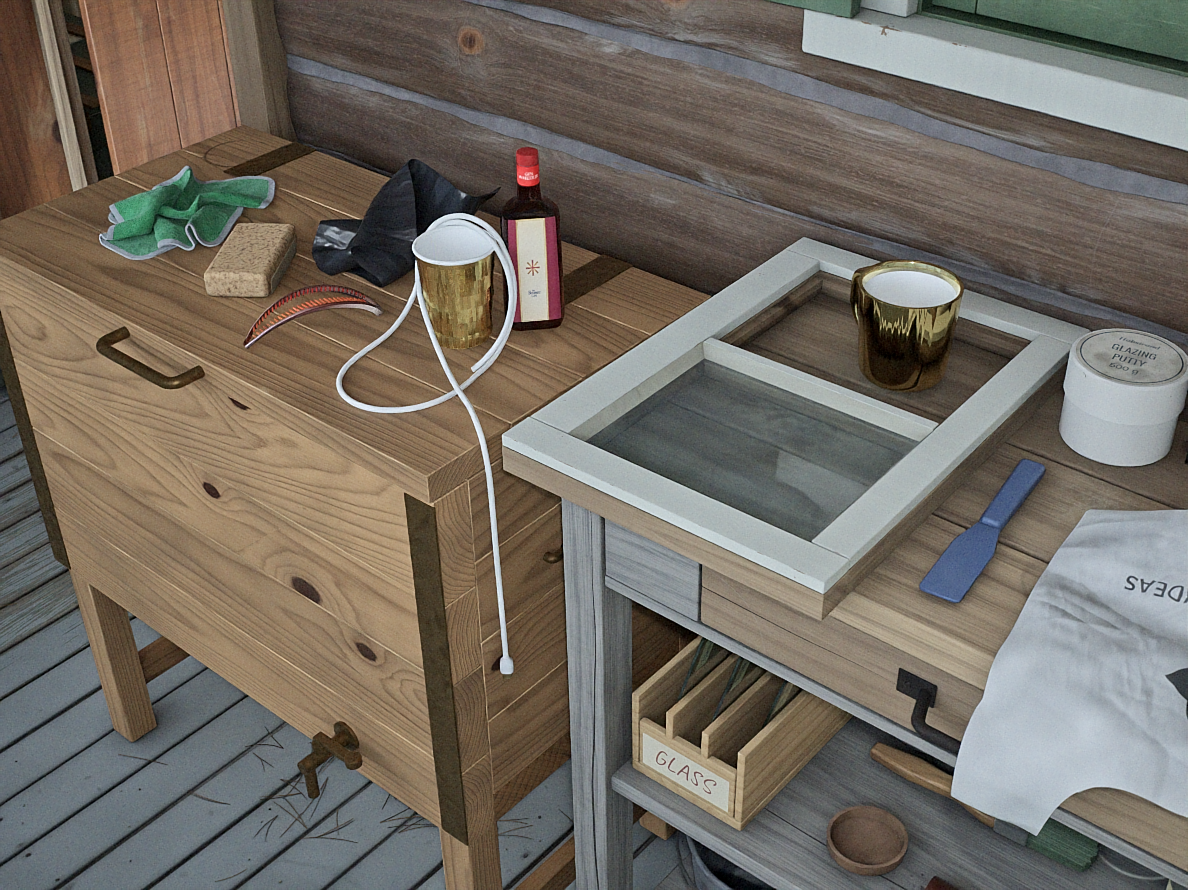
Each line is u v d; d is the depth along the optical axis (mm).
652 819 1873
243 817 1926
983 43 1203
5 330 1667
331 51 1818
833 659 1145
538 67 1598
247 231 1547
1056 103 1170
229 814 1925
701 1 1415
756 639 1195
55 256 1574
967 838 1361
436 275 1346
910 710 1115
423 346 1403
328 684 1530
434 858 1861
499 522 1332
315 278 1520
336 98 1854
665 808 1400
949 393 1282
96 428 1623
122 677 1973
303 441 1342
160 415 1506
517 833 1892
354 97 1834
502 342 1378
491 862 1554
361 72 1807
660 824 1866
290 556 1458
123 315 1464
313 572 1441
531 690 1477
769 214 1491
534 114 1640
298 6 1814
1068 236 1275
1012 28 1224
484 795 1480
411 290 1494
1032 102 1183
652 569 1242
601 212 1632
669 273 1614
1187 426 1234
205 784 1970
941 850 1350
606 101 1552
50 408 1682
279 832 1900
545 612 1445
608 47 1529
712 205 1532
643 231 1603
